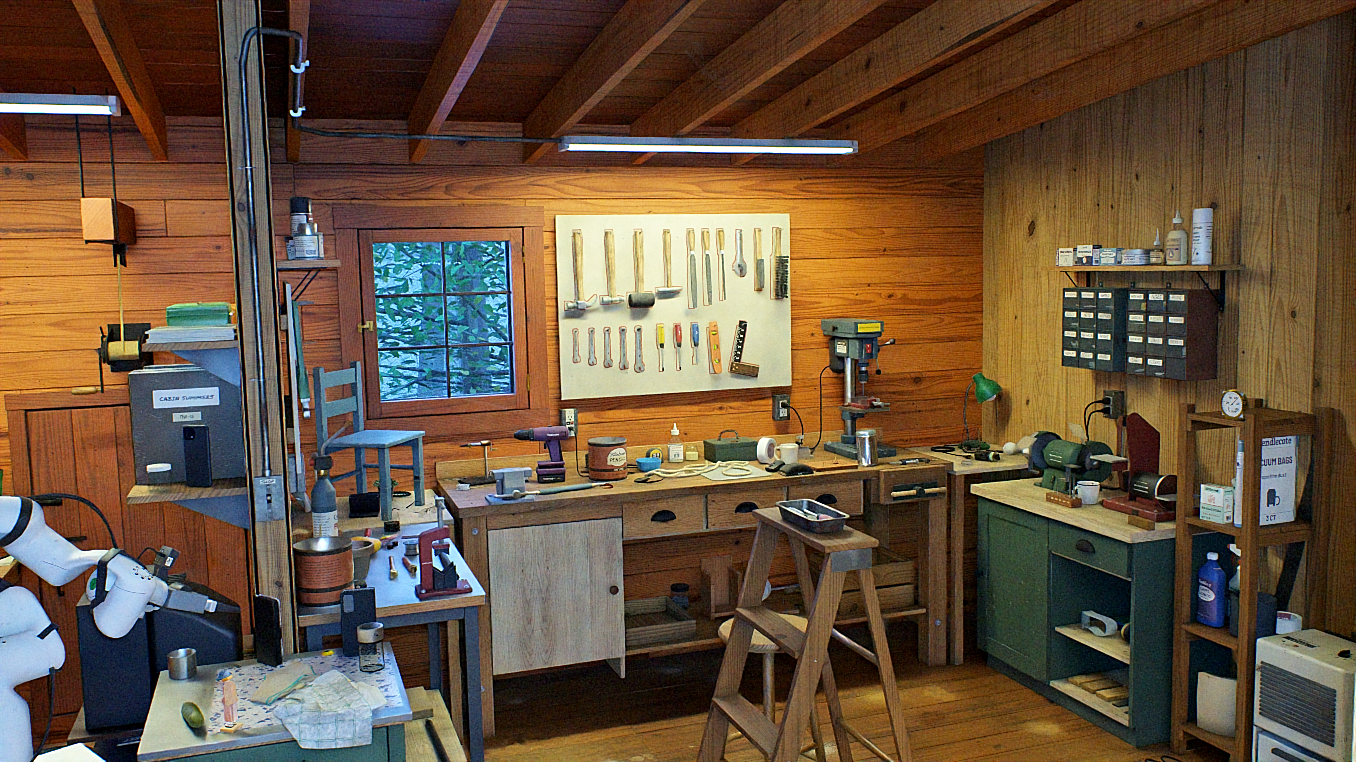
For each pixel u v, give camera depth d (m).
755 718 3.110
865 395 5.331
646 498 4.345
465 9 3.102
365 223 4.481
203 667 2.850
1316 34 3.682
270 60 3.620
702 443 5.051
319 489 3.502
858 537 2.930
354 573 3.318
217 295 4.341
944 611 4.887
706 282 4.974
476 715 3.199
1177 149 4.272
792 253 5.136
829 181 5.165
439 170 4.577
